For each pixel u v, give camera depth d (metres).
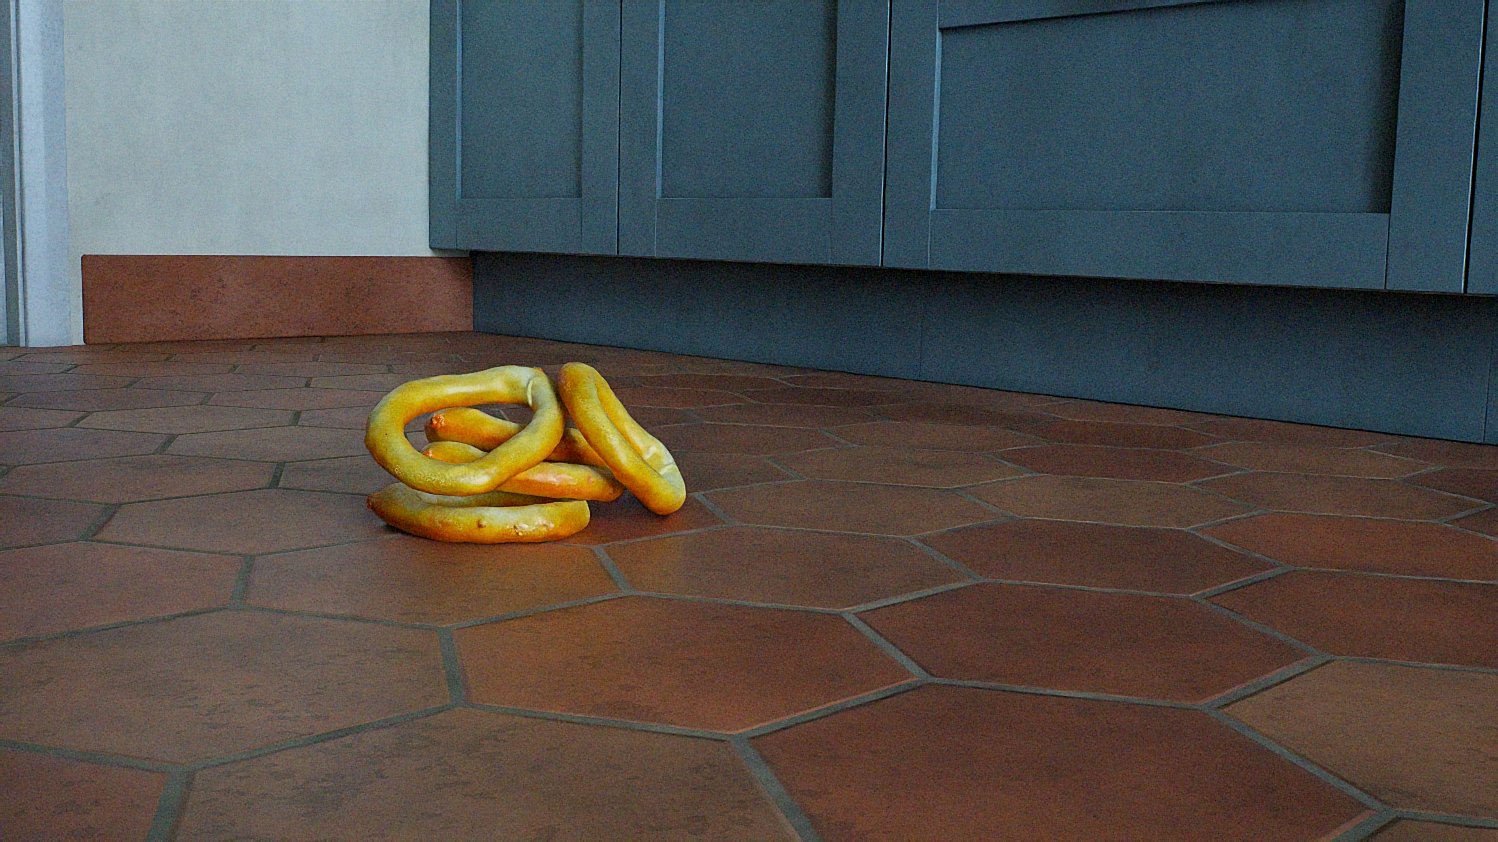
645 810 0.390
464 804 0.391
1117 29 1.318
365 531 0.738
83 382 1.380
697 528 0.767
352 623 0.566
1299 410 1.286
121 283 1.815
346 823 0.376
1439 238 1.123
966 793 0.407
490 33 1.997
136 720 0.449
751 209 1.653
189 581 0.625
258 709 0.462
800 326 1.708
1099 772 0.426
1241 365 1.322
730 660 0.530
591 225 1.858
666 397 1.374
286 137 1.959
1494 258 1.095
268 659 0.516
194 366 1.560
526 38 1.940
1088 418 1.292
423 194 2.114
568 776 0.413
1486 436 1.175
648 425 1.171
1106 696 0.498
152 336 1.850
